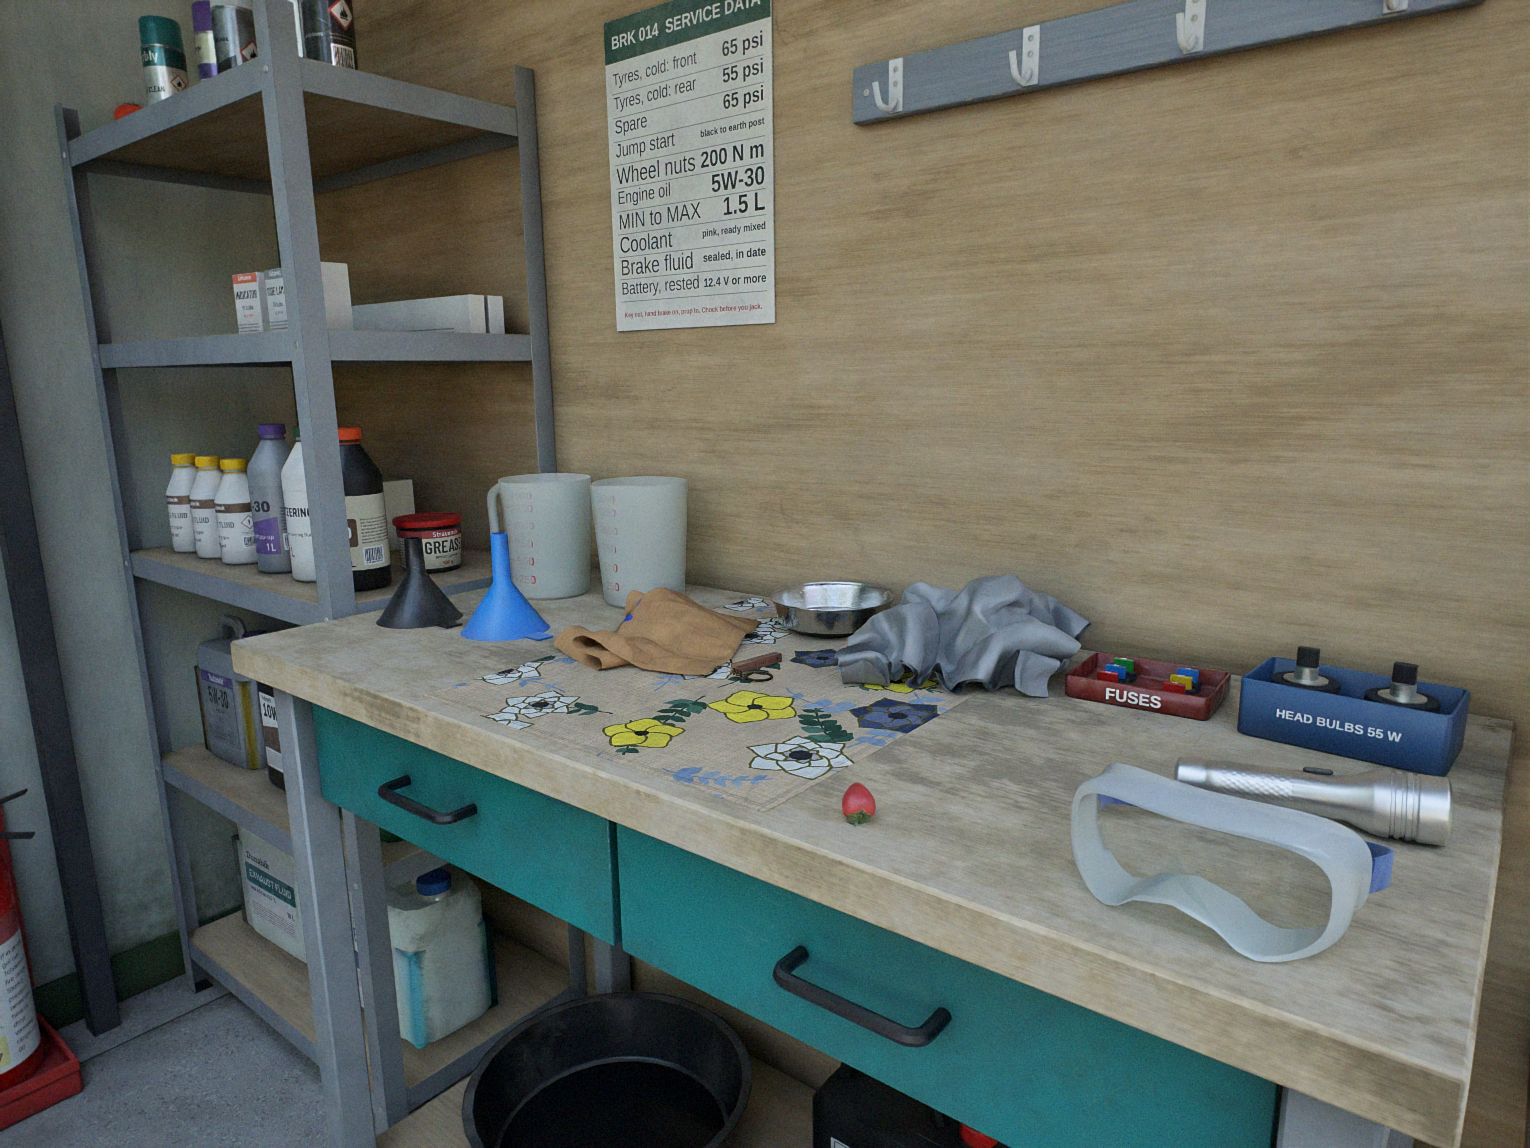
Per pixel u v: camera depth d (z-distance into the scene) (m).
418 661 1.078
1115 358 1.018
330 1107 1.299
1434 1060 0.440
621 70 1.369
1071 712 0.891
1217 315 0.951
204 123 1.473
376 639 1.171
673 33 1.301
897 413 1.191
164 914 1.990
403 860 1.470
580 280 1.497
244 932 1.963
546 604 1.338
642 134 1.365
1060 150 1.017
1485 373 0.829
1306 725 0.794
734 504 1.380
